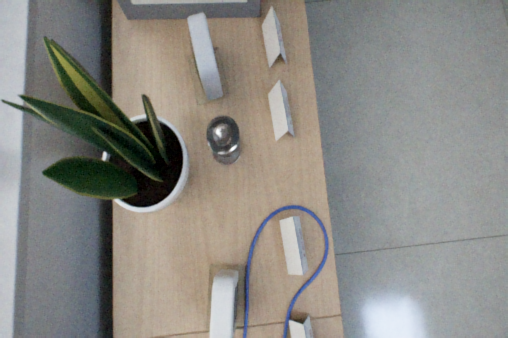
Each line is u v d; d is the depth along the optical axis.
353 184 1.057
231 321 0.458
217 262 0.603
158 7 0.652
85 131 0.322
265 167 0.635
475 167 1.071
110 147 0.382
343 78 1.121
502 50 1.145
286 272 0.602
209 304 0.591
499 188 1.060
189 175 0.599
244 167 0.635
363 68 1.128
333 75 1.122
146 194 0.504
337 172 1.064
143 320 0.585
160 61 0.672
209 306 0.590
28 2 0.524
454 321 0.988
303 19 0.692
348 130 1.089
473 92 1.117
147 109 0.358
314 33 1.149
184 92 0.661
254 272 0.601
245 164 0.636
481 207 1.049
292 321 0.571
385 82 1.120
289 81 0.667
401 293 1.000
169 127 0.520
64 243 0.575
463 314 0.992
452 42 1.149
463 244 1.028
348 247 1.022
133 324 0.583
